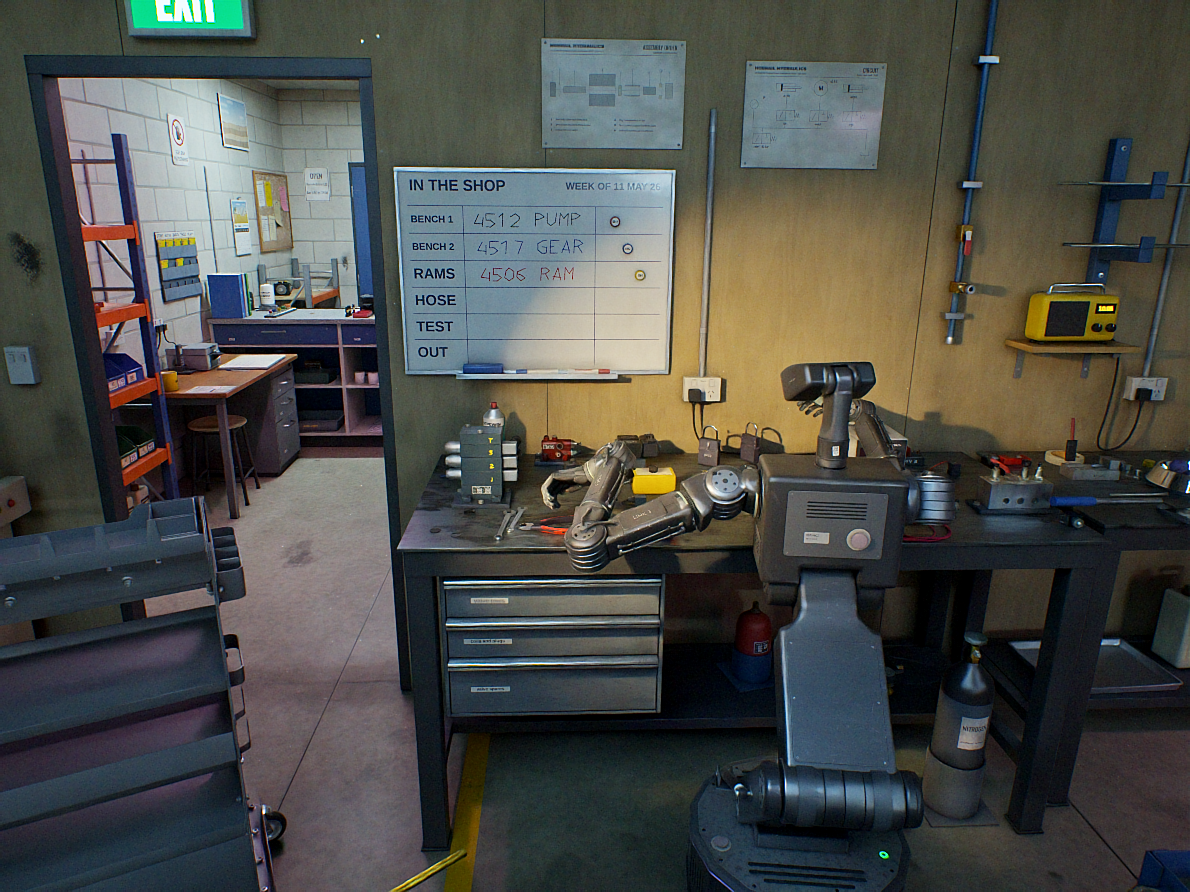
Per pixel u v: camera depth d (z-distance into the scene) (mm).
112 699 1560
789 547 1609
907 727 2636
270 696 2778
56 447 2516
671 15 2239
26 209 2311
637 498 2104
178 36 2171
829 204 2405
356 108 6855
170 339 4890
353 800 2290
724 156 2353
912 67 2304
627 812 2253
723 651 2707
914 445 2638
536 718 2340
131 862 1593
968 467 2468
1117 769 2436
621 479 1809
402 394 2515
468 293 2421
